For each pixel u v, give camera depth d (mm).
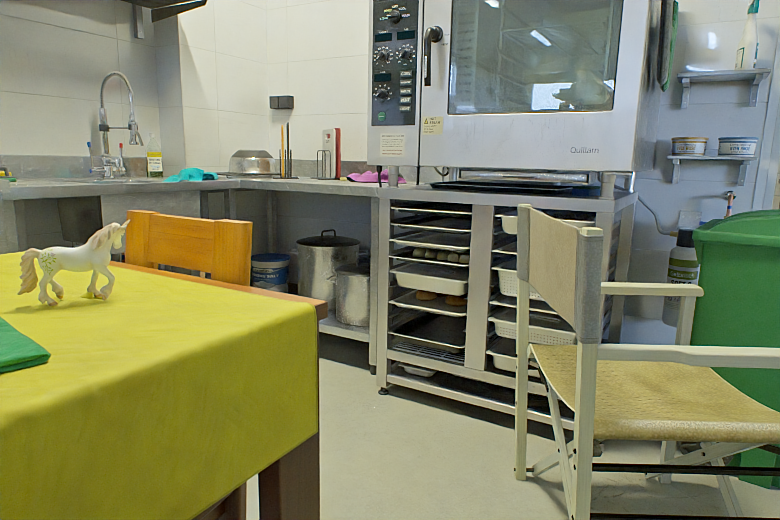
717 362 993
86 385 457
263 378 642
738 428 1083
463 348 2038
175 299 734
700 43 2095
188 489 559
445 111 1841
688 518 1100
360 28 2847
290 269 3365
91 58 2491
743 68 1927
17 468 410
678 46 2134
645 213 2288
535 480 1647
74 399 445
